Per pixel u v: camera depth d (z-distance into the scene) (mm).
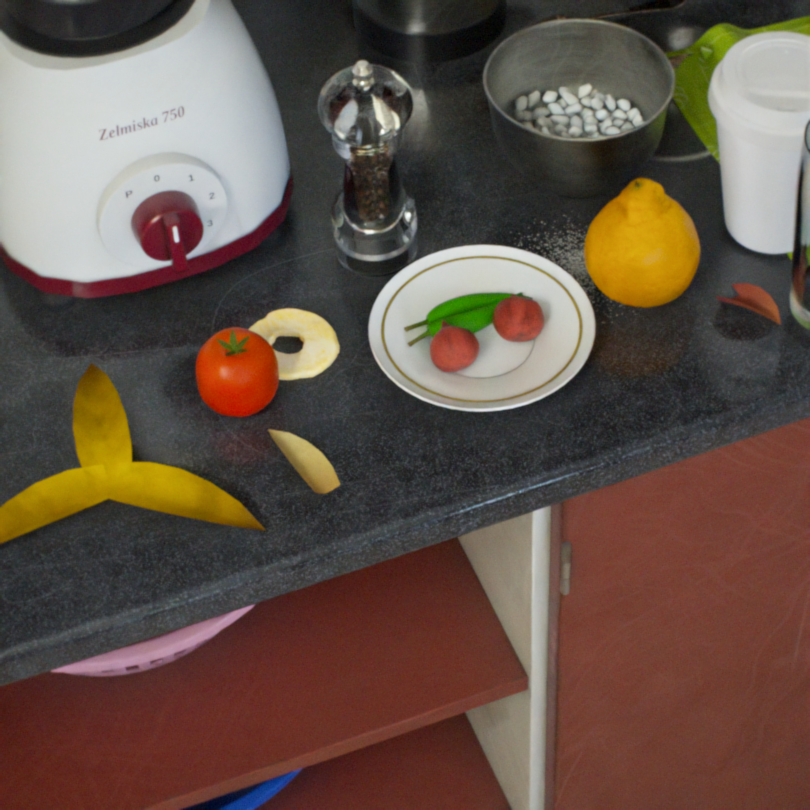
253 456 1153
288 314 1220
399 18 1358
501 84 1289
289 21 1421
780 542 1305
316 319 1217
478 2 1357
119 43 1138
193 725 1343
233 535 1116
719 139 1197
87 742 1337
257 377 1146
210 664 1375
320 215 1284
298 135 1337
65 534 1121
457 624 1388
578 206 1278
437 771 1578
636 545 1242
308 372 1188
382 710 1344
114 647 1095
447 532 1132
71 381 1199
